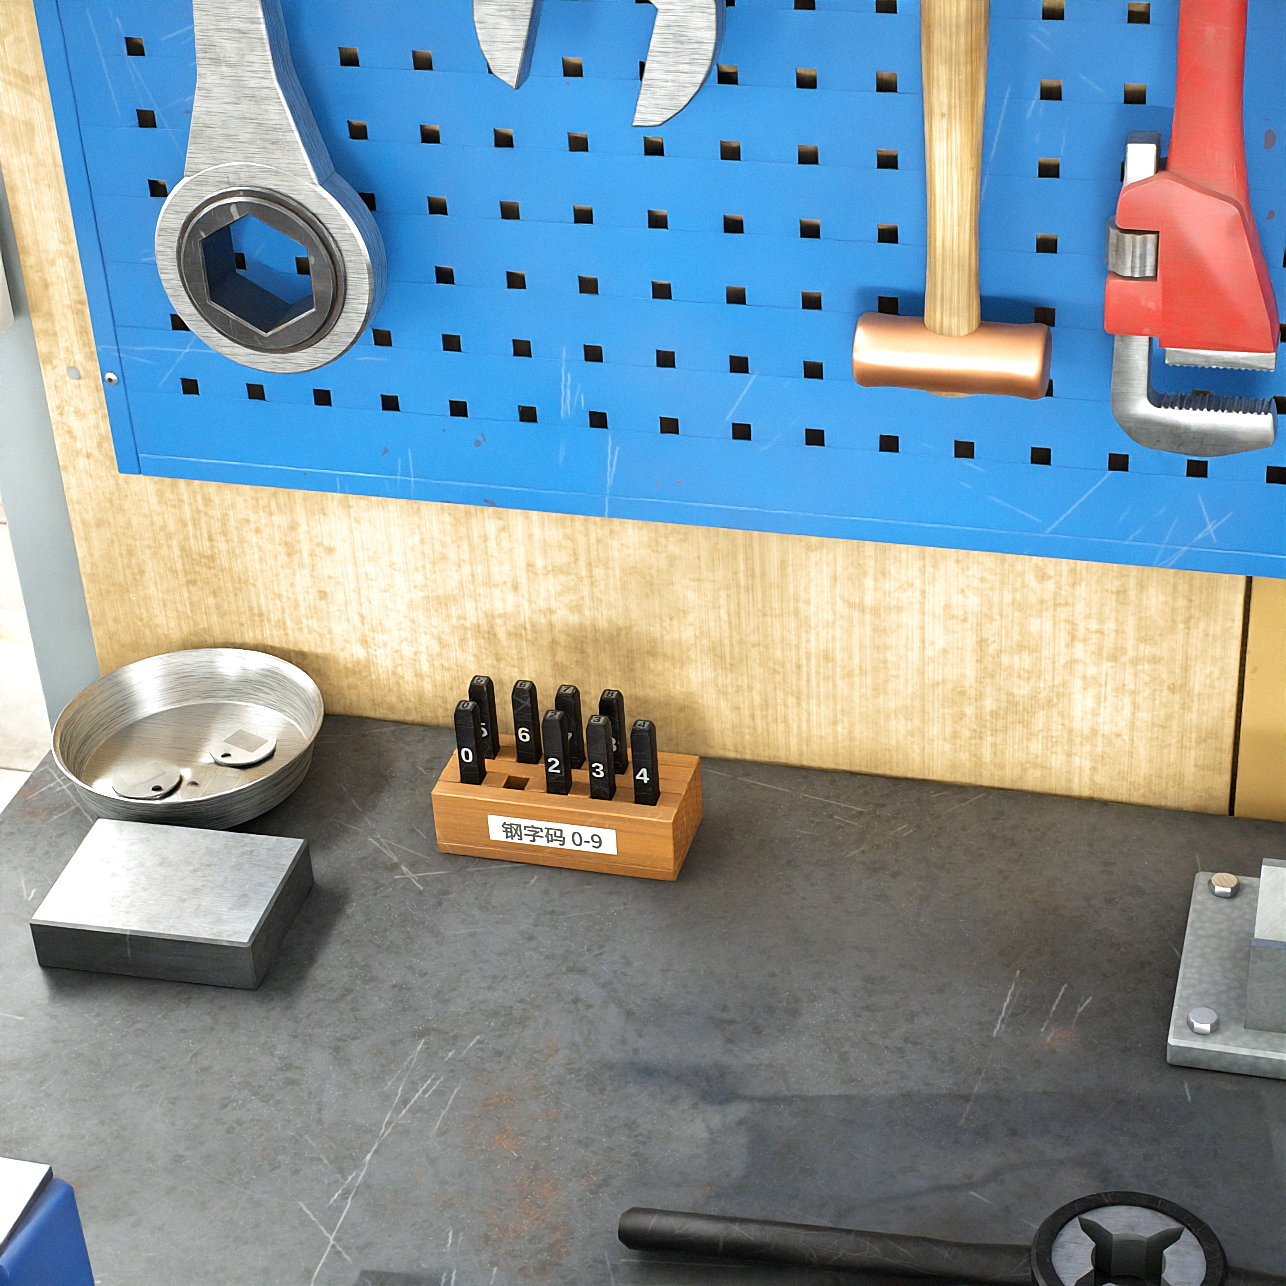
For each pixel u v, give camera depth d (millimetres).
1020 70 1239
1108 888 1402
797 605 1455
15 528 1590
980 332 1267
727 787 1495
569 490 1429
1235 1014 1291
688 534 1449
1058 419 1329
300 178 1308
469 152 1337
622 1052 1317
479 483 1441
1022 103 1247
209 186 1323
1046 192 1267
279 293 1411
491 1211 1231
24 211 1451
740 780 1500
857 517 1390
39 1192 1069
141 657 1598
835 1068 1298
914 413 1349
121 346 1456
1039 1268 1145
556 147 1323
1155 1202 1174
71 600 1609
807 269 1322
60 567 1597
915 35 1243
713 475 1400
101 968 1387
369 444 1447
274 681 1556
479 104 1321
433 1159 1261
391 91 1330
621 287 1355
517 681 1439
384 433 1440
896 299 1341
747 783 1498
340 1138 1277
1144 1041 1302
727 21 1264
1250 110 1220
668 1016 1337
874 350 1276
